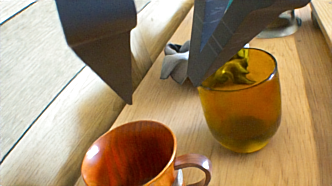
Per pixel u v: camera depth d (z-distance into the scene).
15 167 0.304
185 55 0.381
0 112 0.289
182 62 0.380
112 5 0.069
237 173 0.274
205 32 0.134
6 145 0.295
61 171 0.373
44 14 0.351
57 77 0.375
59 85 0.378
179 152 0.320
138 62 0.478
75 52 0.086
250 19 0.107
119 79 0.111
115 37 0.087
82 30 0.069
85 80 0.428
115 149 0.261
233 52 0.128
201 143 0.322
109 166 0.258
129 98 0.130
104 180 0.248
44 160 0.347
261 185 0.255
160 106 0.401
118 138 0.260
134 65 0.477
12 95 0.306
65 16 0.065
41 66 0.348
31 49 0.333
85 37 0.072
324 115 0.299
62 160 0.377
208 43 0.130
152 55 0.627
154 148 0.264
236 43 0.121
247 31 0.115
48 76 0.359
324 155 0.257
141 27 0.586
